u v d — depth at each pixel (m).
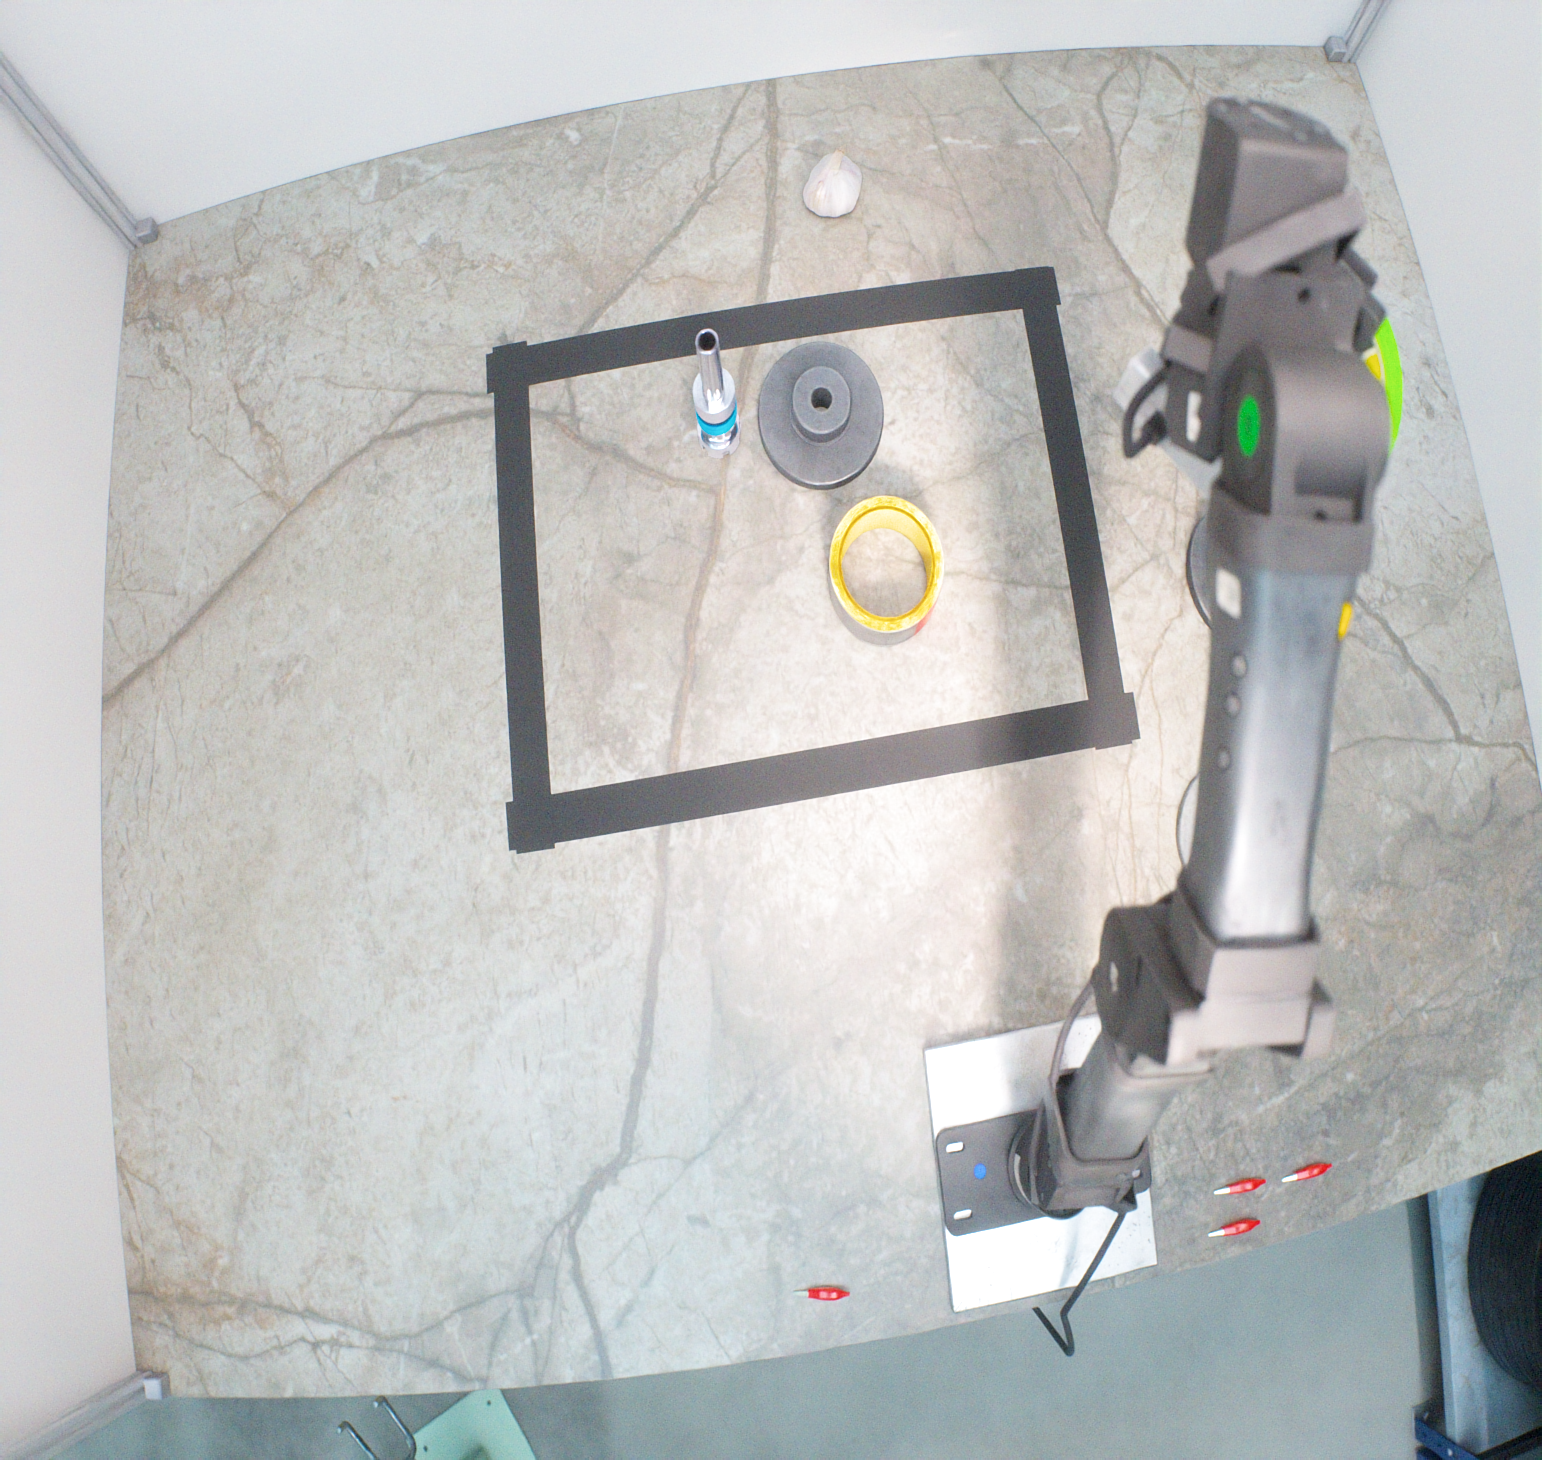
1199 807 0.473
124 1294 0.855
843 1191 0.881
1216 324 0.438
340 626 0.967
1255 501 0.420
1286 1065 0.893
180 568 0.980
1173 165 1.046
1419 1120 0.881
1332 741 0.942
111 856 0.931
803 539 0.977
